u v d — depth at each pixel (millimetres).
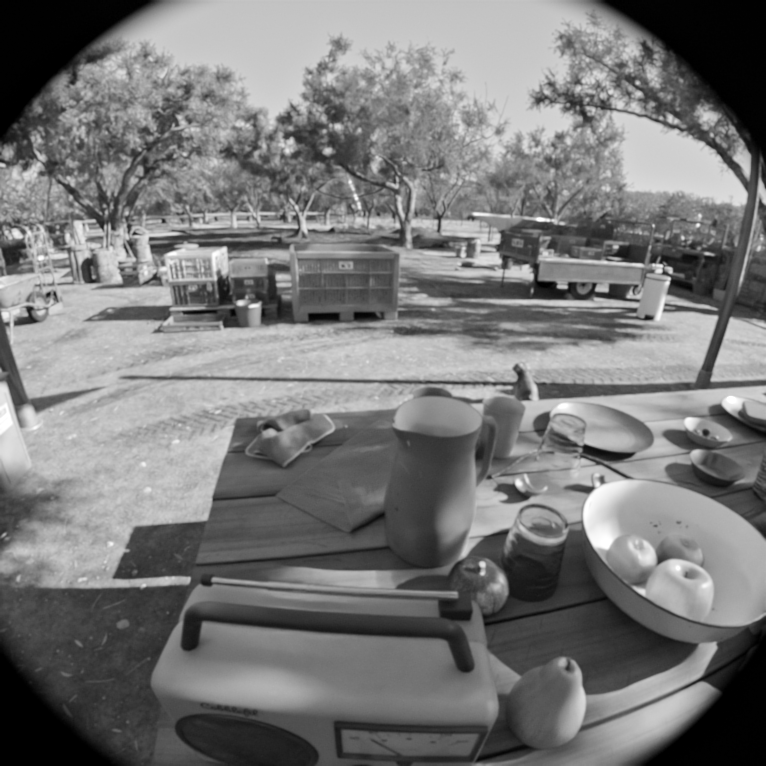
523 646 410
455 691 237
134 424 2288
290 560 515
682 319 5314
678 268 8754
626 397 1009
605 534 533
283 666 249
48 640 1052
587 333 4350
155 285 6463
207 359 3301
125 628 1138
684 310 5931
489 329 4357
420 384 2929
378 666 252
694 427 844
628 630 420
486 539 557
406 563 516
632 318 5162
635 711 335
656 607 360
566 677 290
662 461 739
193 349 3523
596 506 532
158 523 1571
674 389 2978
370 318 4668
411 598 283
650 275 4935
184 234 18924
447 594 283
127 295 5733
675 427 865
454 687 239
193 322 4281
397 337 3991
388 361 3359
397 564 515
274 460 704
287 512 598
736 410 944
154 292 5913
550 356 3586
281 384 2870
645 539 536
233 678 239
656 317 5060
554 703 292
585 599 463
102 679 978
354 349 3622
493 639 418
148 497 1713
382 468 704
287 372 3079
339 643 266
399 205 12427
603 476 664
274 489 646
